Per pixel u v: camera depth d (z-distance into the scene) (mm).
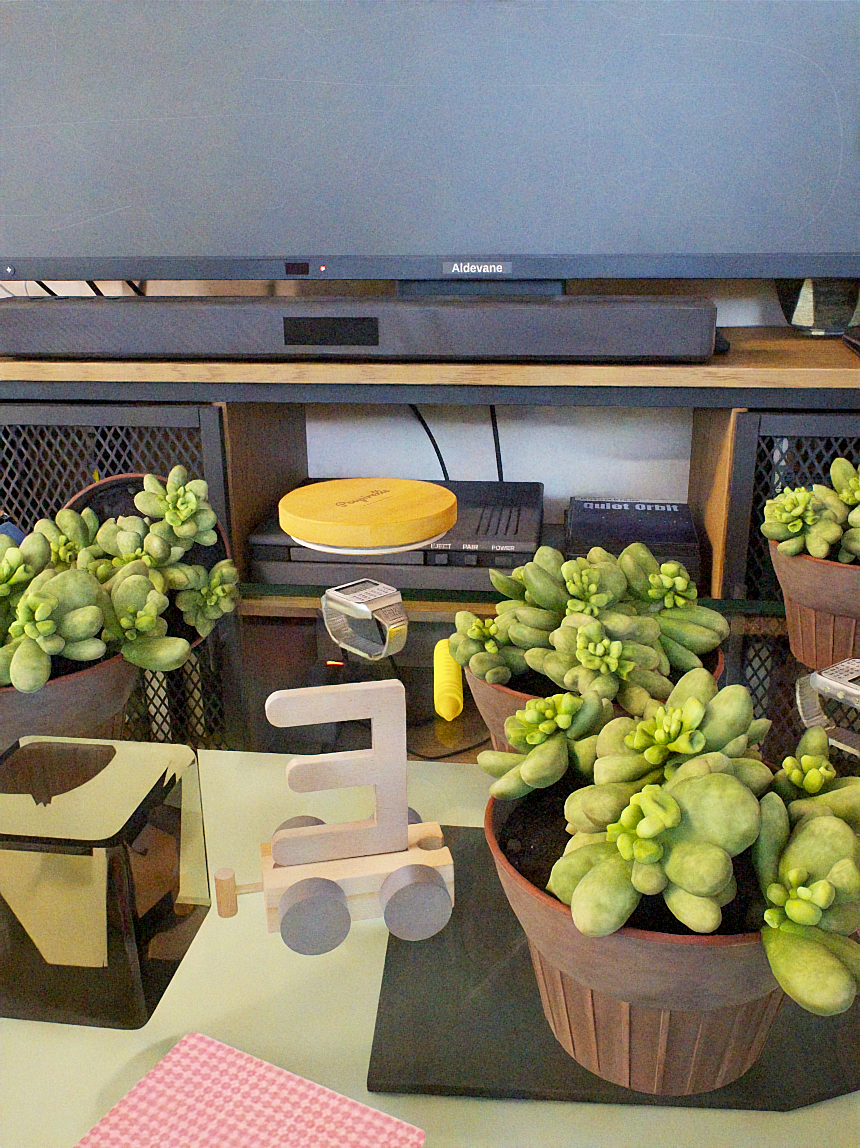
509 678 458
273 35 1034
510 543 1068
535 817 371
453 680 602
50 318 1020
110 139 1086
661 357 962
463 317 970
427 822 448
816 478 1263
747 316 1280
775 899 286
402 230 1079
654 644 481
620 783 339
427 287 1120
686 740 331
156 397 1052
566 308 956
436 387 1014
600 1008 329
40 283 1246
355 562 1096
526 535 1087
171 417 1042
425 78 1030
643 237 1052
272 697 398
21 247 1134
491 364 990
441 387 1013
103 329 1017
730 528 1008
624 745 356
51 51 1065
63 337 1024
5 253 1139
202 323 1003
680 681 360
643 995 313
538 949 340
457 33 1013
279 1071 329
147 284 1359
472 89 1028
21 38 1065
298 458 1334
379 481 649
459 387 1011
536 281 1104
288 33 1032
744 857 348
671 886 297
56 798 497
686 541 1081
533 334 967
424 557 1099
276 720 399
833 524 610
